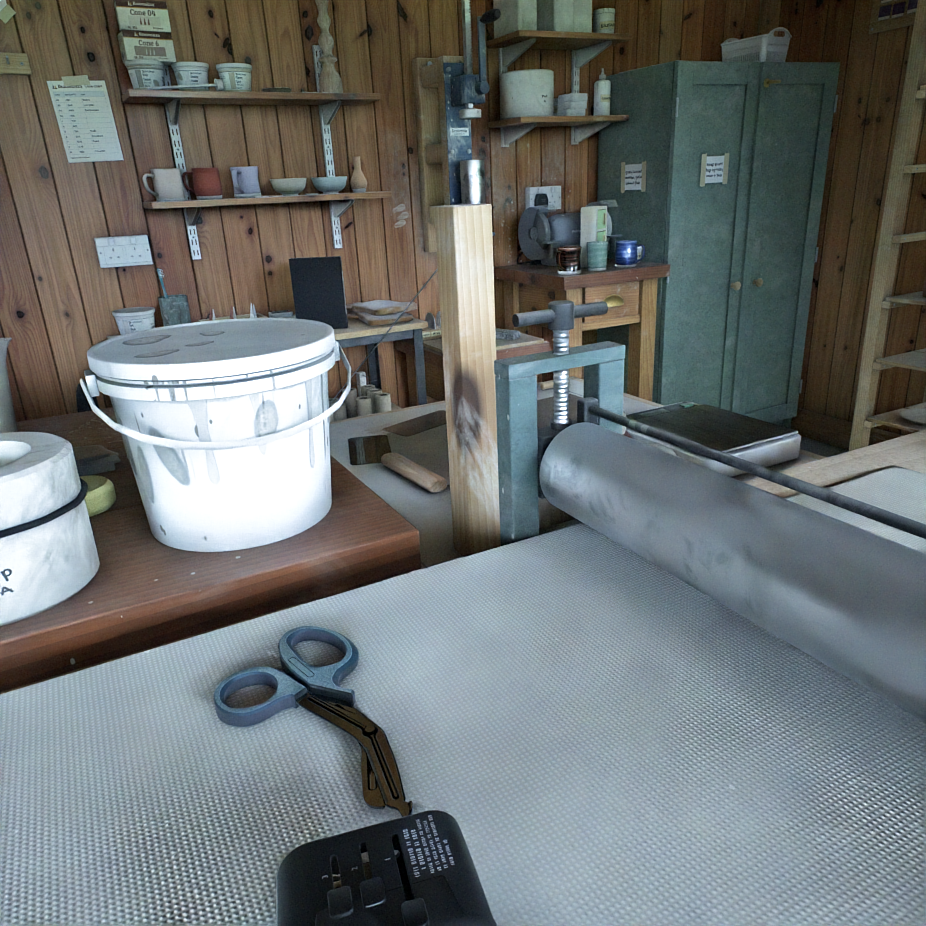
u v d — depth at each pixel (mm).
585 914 322
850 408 3245
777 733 418
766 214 3010
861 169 2998
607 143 2998
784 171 2989
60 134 2226
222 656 511
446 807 379
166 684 485
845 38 2959
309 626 521
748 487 504
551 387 1580
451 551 906
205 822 379
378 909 267
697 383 3100
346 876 281
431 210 2746
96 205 2315
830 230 3160
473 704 451
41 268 2296
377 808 375
